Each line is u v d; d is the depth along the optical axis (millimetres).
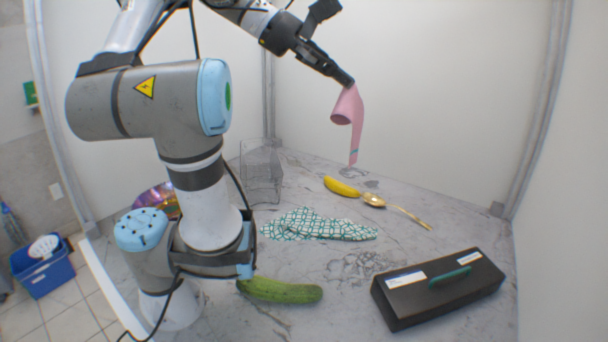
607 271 180
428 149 807
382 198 773
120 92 200
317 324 421
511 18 514
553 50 452
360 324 418
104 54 219
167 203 732
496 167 683
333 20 835
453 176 782
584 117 325
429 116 768
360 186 874
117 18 246
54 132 474
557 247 331
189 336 382
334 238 631
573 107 377
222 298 466
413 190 850
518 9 493
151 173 772
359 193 800
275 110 1140
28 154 1278
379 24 750
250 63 993
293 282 512
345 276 526
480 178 726
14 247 1249
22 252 1124
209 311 436
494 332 361
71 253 1473
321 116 1013
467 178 754
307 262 565
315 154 1096
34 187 1351
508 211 669
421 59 717
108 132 216
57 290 1169
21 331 854
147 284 352
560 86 458
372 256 579
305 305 460
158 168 790
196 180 262
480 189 736
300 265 557
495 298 431
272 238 635
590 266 218
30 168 1306
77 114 199
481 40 589
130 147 690
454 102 704
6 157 1145
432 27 659
